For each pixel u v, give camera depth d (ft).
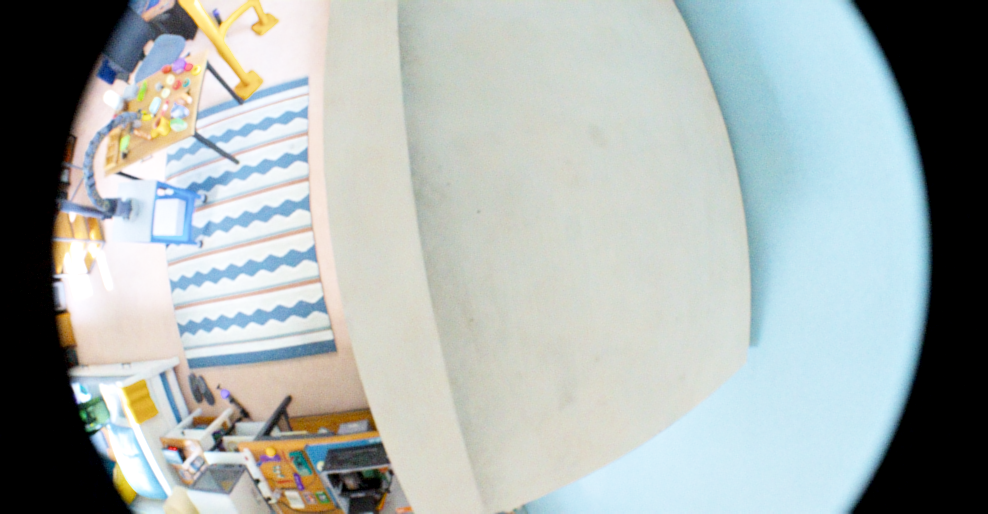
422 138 0.441
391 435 0.311
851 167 0.354
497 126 0.476
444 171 0.451
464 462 0.336
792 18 0.357
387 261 0.317
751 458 0.686
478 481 0.457
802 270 0.560
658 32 0.625
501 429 0.471
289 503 3.440
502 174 0.477
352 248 0.306
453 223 0.454
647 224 0.565
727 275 0.664
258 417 5.546
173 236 4.390
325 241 6.324
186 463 3.206
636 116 0.569
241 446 3.280
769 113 0.568
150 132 2.876
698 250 0.619
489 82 0.474
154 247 4.638
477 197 0.465
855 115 0.299
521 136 0.488
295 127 6.028
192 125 3.272
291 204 6.051
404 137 0.323
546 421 0.495
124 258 4.154
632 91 0.571
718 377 0.662
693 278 0.612
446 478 0.328
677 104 0.620
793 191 0.558
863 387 0.318
